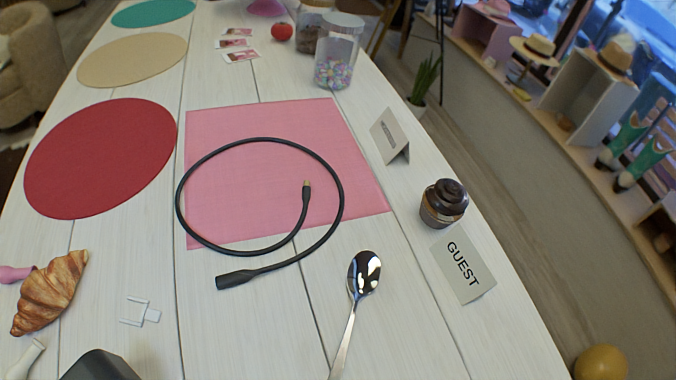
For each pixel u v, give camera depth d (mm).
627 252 958
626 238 963
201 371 254
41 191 331
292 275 341
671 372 695
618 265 1000
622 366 778
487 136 1715
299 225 377
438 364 296
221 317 294
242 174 422
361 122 545
